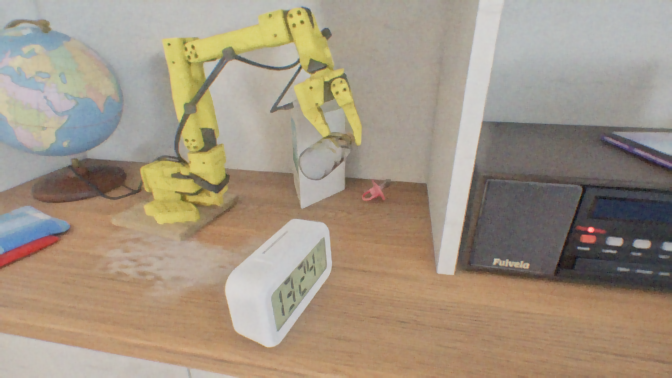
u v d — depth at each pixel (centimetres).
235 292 29.7
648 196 32.9
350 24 57.0
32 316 35.6
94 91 54.7
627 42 50.8
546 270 38.6
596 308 36.3
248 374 31.4
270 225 52.0
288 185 65.5
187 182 49.9
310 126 52.7
